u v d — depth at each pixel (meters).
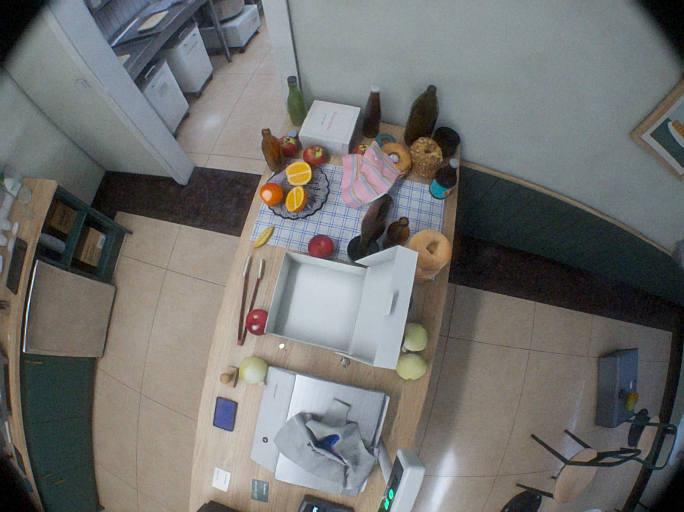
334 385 0.720
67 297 1.269
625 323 1.715
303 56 0.798
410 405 0.801
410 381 0.818
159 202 1.968
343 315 0.863
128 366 1.671
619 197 0.925
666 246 1.023
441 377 1.679
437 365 1.697
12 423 0.661
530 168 1.033
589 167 0.866
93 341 1.537
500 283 1.816
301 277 0.890
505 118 0.837
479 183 1.240
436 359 1.707
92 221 1.698
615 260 1.444
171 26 1.366
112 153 1.648
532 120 0.793
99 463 1.436
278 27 0.673
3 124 0.696
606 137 0.685
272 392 0.758
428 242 0.759
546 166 0.981
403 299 0.563
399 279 0.566
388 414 0.795
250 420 0.788
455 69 0.718
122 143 1.495
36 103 0.931
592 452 1.081
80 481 1.121
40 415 0.923
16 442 0.627
